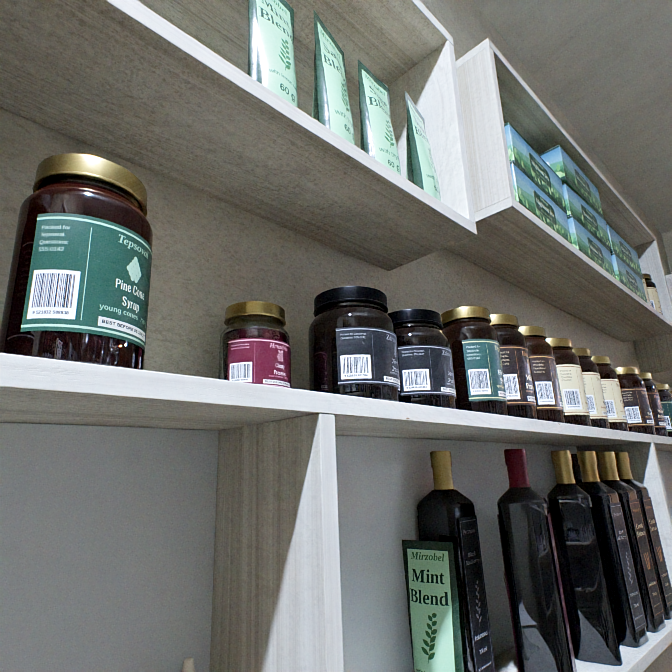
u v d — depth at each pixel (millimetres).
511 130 909
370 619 595
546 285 1174
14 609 357
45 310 286
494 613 784
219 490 485
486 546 812
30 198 313
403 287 827
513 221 865
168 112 442
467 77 930
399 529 669
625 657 751
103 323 298
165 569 436
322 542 368
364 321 491
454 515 653
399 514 676
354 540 605
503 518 680
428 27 749
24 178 435
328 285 691
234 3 672
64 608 378
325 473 385
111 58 385
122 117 446
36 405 305
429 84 783
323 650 350
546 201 968
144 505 435
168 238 523
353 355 479
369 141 610
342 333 487
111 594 402
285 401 372
